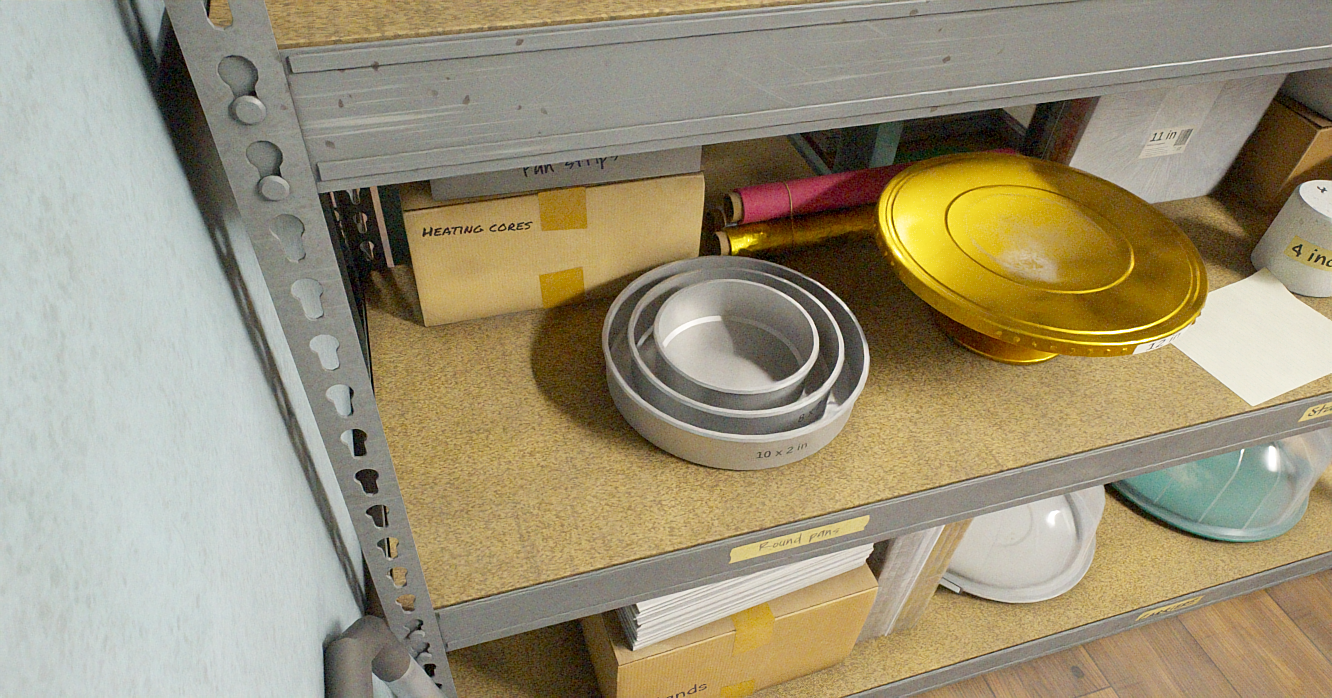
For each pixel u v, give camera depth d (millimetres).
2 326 194
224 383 378
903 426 820
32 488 194
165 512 276
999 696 1225
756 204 961
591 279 914
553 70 381
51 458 206
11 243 206
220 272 409
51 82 248
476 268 859
